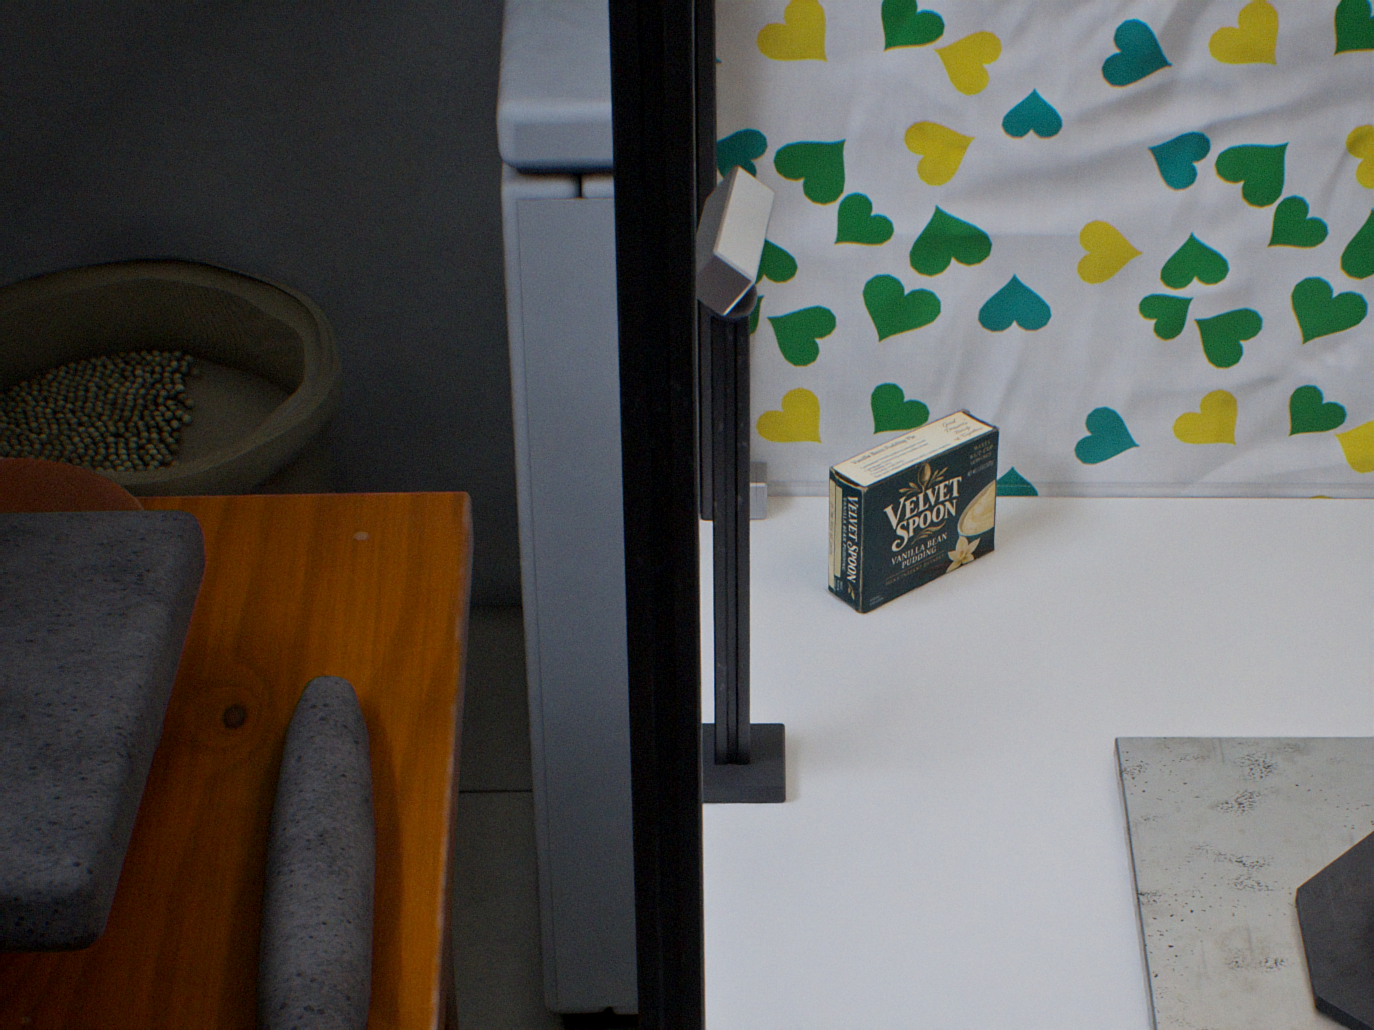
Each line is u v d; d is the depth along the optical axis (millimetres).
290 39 2836
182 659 1883
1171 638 1982
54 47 2829
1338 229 1978
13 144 2885
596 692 2511
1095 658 1965
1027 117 1928
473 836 2954
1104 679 1949
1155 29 1893
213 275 2905
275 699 1855
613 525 2415
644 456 1301
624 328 1263
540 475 2384
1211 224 1975
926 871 1811
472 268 2988
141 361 2926
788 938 1767
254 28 2828
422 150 2910
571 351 2320
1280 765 1865
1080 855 1824
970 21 1888
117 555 1751
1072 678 1949
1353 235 1981
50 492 1949
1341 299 2009
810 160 1943
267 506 2003
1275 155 1946
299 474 2790
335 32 2834
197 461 2663
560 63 2244
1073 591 2017
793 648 1968
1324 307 2013
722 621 1798
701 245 1645
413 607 1925
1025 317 2013
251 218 2944
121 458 2806
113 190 2919
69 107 2866
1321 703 1934
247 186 2924
